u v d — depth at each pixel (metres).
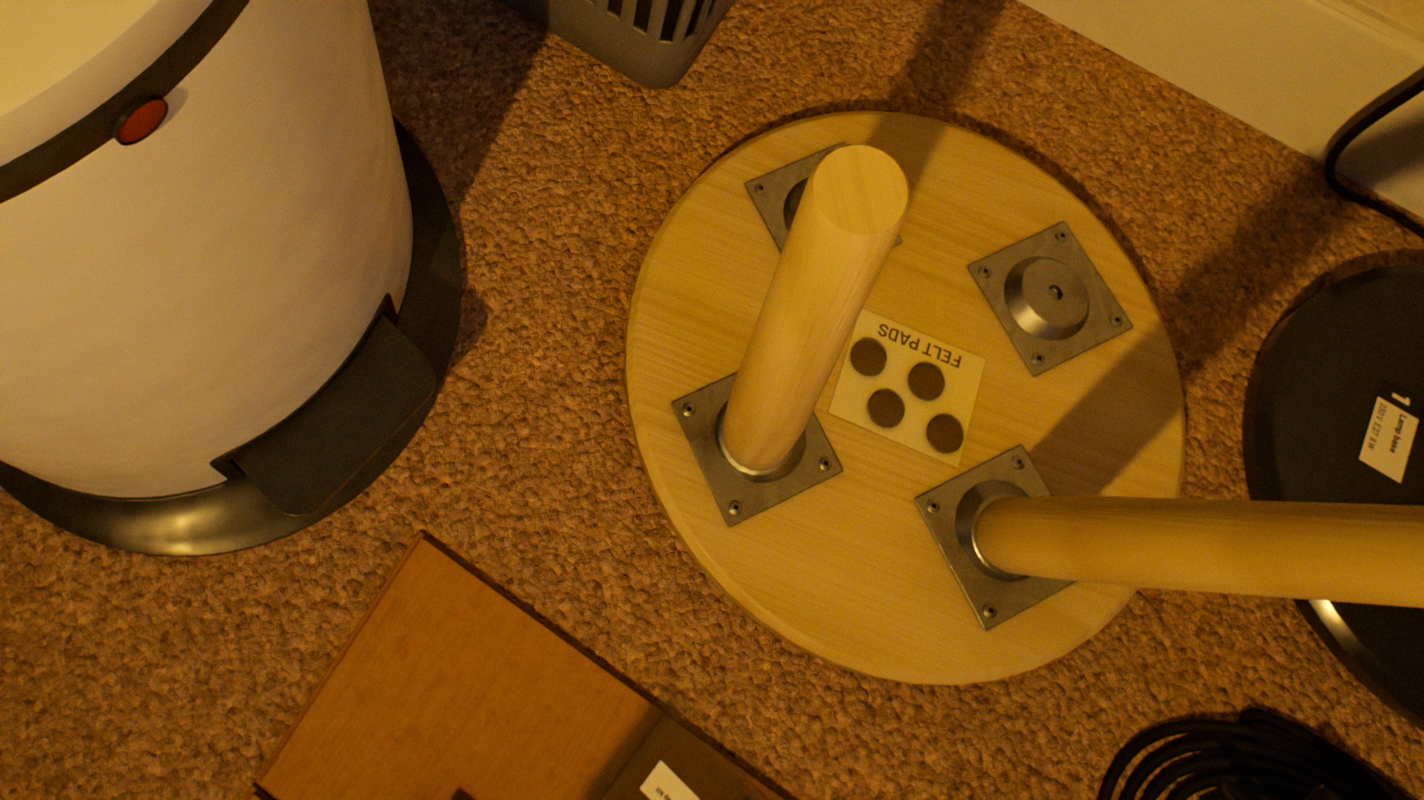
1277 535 0.406
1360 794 0.597
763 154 0.723
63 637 0.602
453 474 0.649
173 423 0.509
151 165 0.338
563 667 0.603
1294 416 0.663
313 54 0.399
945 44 0.791
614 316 0.694
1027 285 0.684
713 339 0.669
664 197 0.730
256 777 0.578
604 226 0.719
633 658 0.612
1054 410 0.661
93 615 0.608
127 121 0.312
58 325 0.378
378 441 0.595
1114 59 0.793
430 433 0.658
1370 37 0.671
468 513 0.640
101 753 0.580
